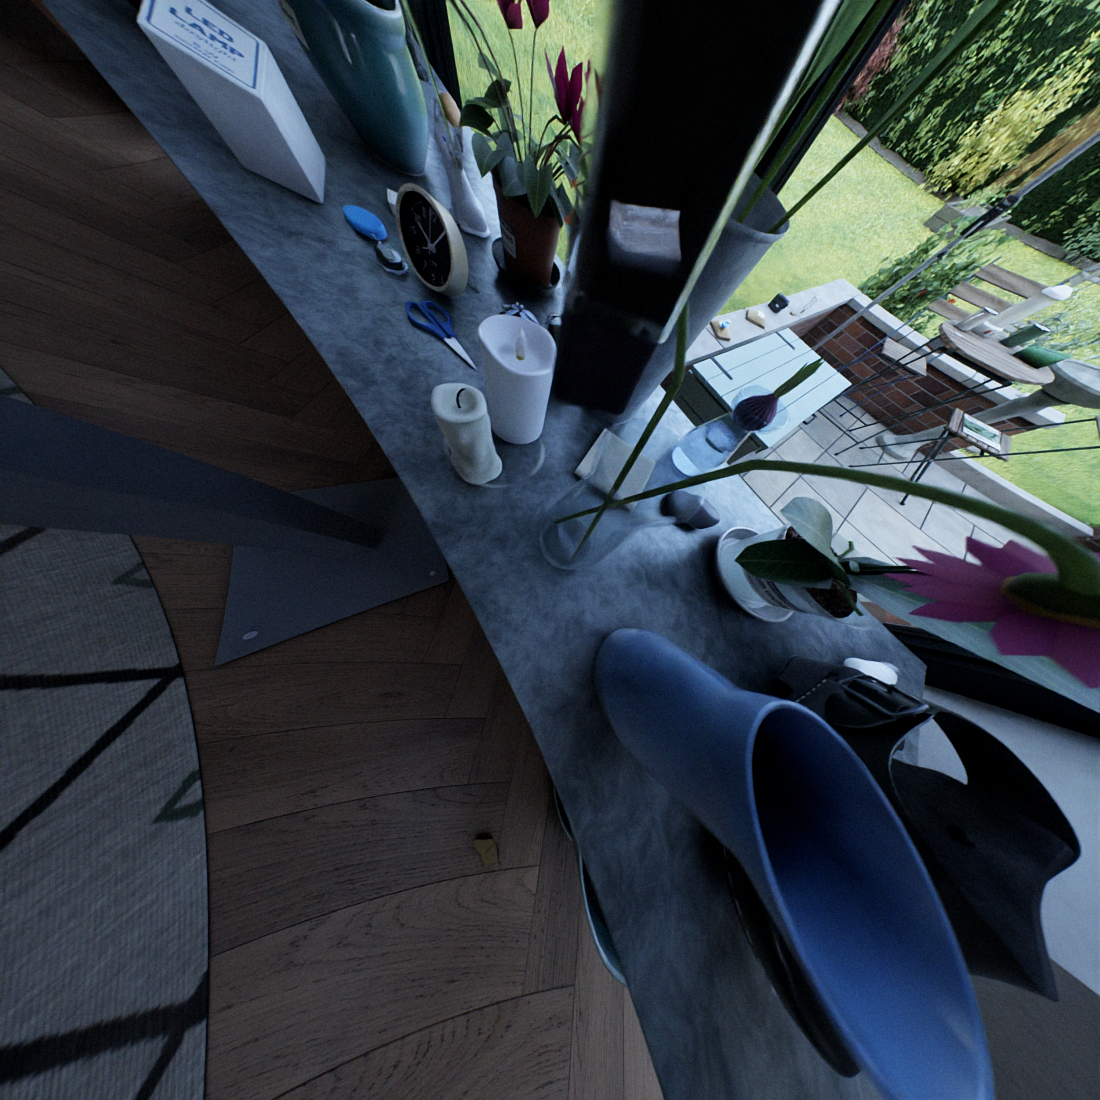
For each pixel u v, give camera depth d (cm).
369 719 79.3
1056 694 35.2
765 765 15.4
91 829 67.5
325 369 117.8
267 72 35.2
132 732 71.5
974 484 265.0
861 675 25.8
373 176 44.1
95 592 78.1
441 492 27.2
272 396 107.2
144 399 96.9
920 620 22.9
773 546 22.7
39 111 127.6
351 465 104.4
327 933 69.0
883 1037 10.0
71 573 78.7
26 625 74.9
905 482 8.3
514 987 73.7
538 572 26.9
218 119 34.1
